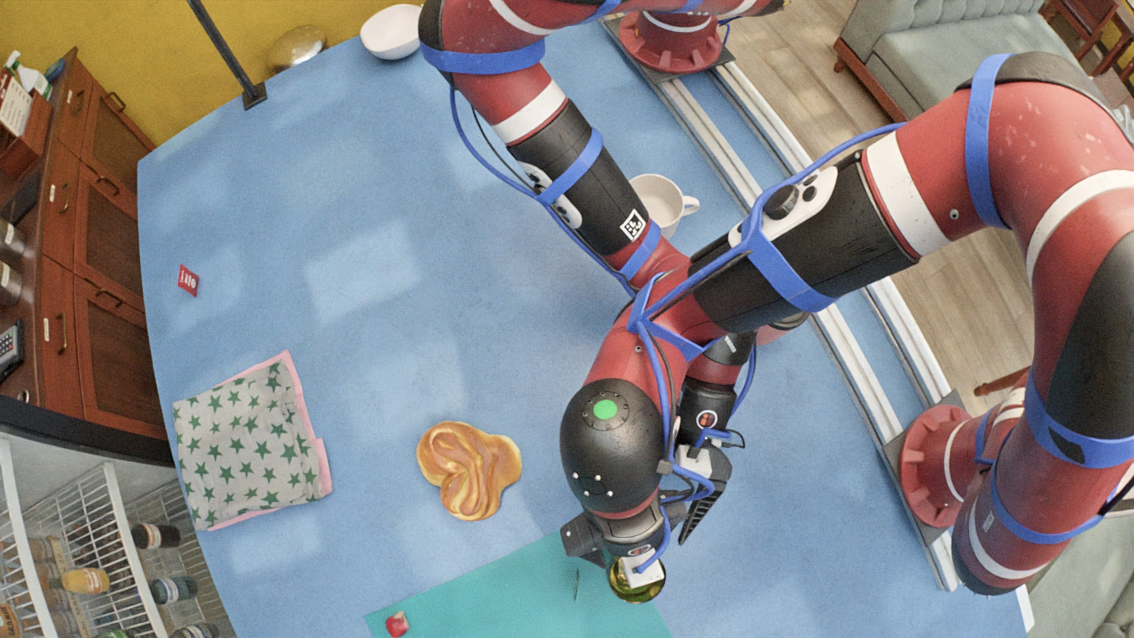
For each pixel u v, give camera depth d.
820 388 0.830
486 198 0.927
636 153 0.959
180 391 0.813
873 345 0.853
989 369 1.695
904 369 0.837
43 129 0.933
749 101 0.956
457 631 0.711
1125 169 0.141
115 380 1.092
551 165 0.579
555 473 0.790
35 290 0.810
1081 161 0.161
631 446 0.414
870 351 0.850
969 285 1.802
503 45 0.463
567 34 1.054
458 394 0.824
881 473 0.786
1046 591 1.055
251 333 0.848
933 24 1.737
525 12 0.409
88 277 1.081
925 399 0.807
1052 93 0.188
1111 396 0.148
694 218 0.920
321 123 0.984
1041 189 0.186
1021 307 1.778
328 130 0.977
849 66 1.966
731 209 0.927
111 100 1.374
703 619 0.721
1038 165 0.190
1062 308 0.171
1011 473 0.248
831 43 2.174
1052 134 0.182
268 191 0.935
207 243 0.902
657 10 0.476
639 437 0.418
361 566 0.738
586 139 0.580
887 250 0.321
